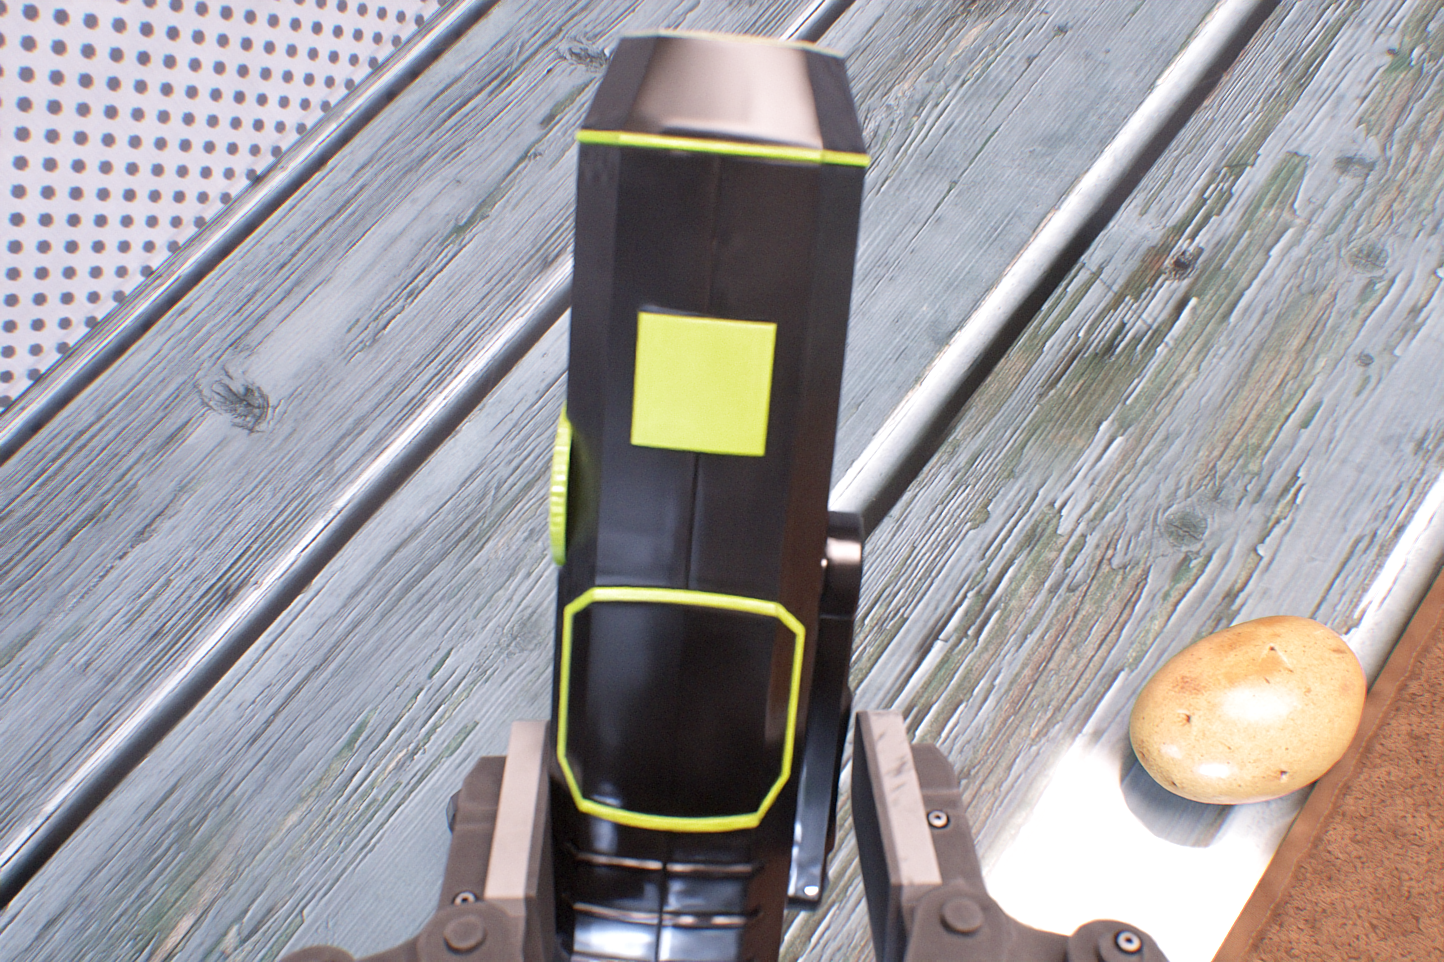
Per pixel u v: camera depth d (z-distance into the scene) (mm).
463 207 715
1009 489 557
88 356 714
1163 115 648
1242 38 663
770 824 177
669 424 157
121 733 584
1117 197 627
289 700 575
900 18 722
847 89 156
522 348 654
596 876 176
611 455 159
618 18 772
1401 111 619
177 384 689
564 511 166
